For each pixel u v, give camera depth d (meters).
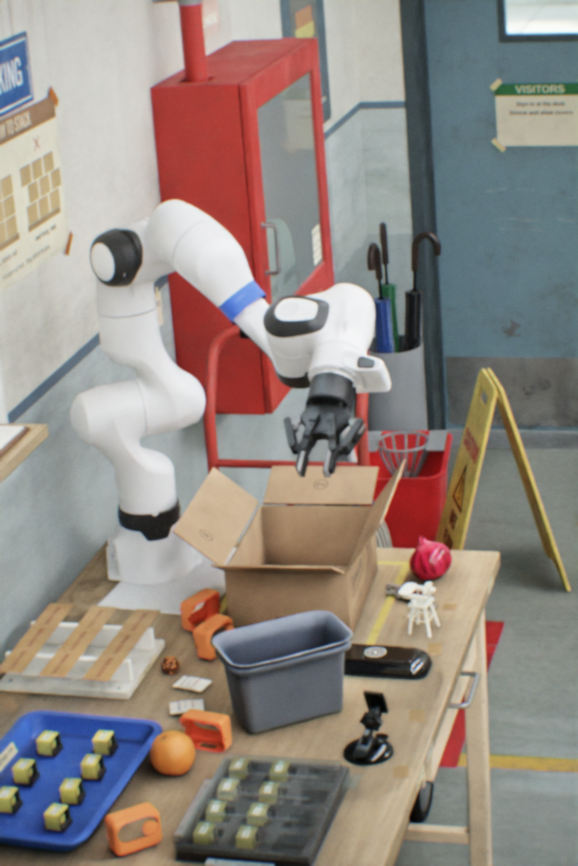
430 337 6.199
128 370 3.922
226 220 4.070
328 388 2.952
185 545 3.568
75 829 2.728
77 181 3.613
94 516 3.745
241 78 4.021
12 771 2.902
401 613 3.343
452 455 6.250
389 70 5.902
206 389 3.808
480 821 3.723
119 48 3.817
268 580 3.243
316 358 2.994
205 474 4.458
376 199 6.069
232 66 4.191
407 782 2.792
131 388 3.441
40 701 3.123
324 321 3.018
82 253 3.649
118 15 3.805
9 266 3.298
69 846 2.662
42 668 3.172
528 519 5.695
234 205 4.052
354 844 2.642
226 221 4.070
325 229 4.653
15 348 3.341
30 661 3.146
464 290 6.261
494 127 6.034
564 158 6.011
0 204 3.252
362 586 3.360
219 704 3.071
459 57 5.979
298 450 2.936
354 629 3.282
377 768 2.838
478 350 6.325
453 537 5.202
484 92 6.000
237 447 4.713
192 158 4.038
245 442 4.781
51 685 3.146
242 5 4.666
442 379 6.373
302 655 2.933
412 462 5.646
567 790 4.208
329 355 2.980
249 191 4.034
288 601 3.250
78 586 3.555
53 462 3.529
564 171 6.026
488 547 5.522
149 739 2.911
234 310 3.178
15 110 3.309
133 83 3.905
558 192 6.057
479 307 6.269
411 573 3.500
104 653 3.155
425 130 6.056
